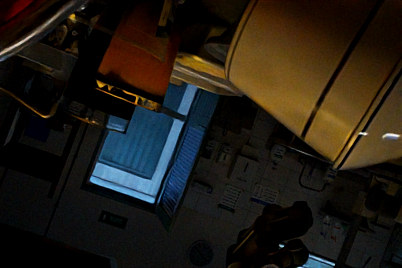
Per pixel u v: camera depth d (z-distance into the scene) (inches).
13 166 124.72
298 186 247.16
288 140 223.30
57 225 228.26
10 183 222.88
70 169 226.05
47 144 224.12
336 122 10.38
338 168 11.37
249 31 10.80
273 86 10.95
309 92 10.47
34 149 155.80
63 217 228.40
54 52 55.12
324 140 10.90
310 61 10.28
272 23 10.55
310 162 246.34
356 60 9.90
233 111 224.12
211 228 241.50
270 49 10.65
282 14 10.47
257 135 240.96
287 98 10.88
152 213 235.62
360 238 255.65
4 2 5.68
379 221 256.71
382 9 9.96
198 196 238.54
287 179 245.80
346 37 9.99
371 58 9.79
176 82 62.75
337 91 10.13
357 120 10.09
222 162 234.42
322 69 10.19
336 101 10.20
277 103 11.19
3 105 136.25
